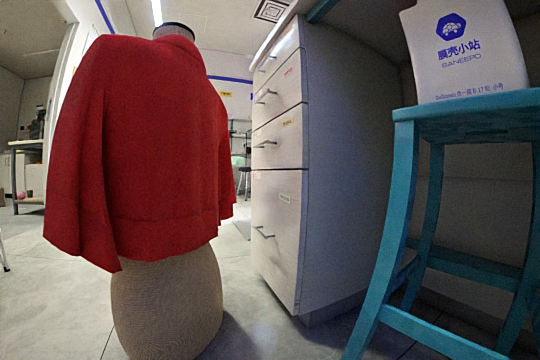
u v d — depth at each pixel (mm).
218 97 516
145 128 262
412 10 192
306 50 388
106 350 281
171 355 283
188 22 2585
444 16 149
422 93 218
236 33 3029
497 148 272
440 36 166
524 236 206
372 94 476
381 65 495
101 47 182
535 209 148
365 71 464
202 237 376
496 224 281
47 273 482
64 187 159
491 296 256
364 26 389
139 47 238
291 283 437
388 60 512
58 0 688
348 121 442
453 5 130
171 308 297
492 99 114
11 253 495
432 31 175
